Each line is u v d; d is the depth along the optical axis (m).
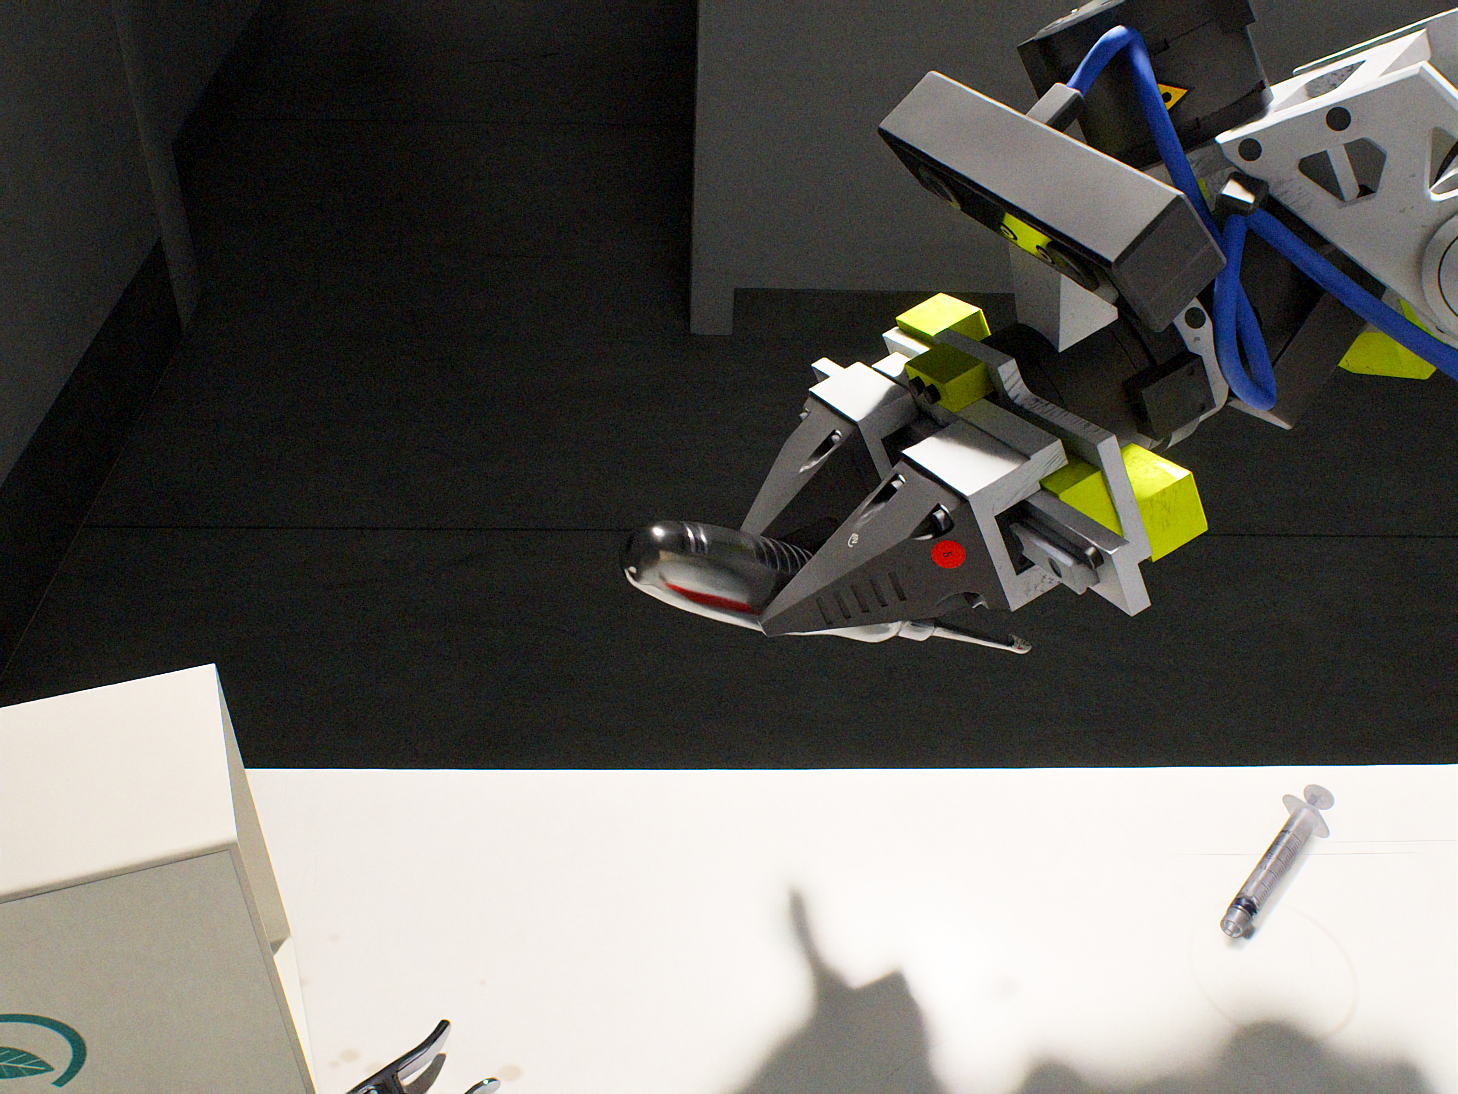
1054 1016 0.528
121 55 2.164
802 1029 0.520
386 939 0.542
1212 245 0.356
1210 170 0.410
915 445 0.417
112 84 2.135
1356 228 0.387
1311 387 0.432
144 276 2.295
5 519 1.845
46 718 0.422
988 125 0.405
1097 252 0.353
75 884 0.380
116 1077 0.439
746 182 2.418
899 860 0.581
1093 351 0.422
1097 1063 0.514
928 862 0.581
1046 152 0.384
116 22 2.194
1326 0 2.241
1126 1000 0.535
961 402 0.422
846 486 0.456
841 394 0.470
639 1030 0.517
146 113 2.336
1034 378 0.420
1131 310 0.365
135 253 2.256
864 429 0.450
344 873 0.565
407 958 0.536
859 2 2.223
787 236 2.489
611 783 0.607
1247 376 0.413
